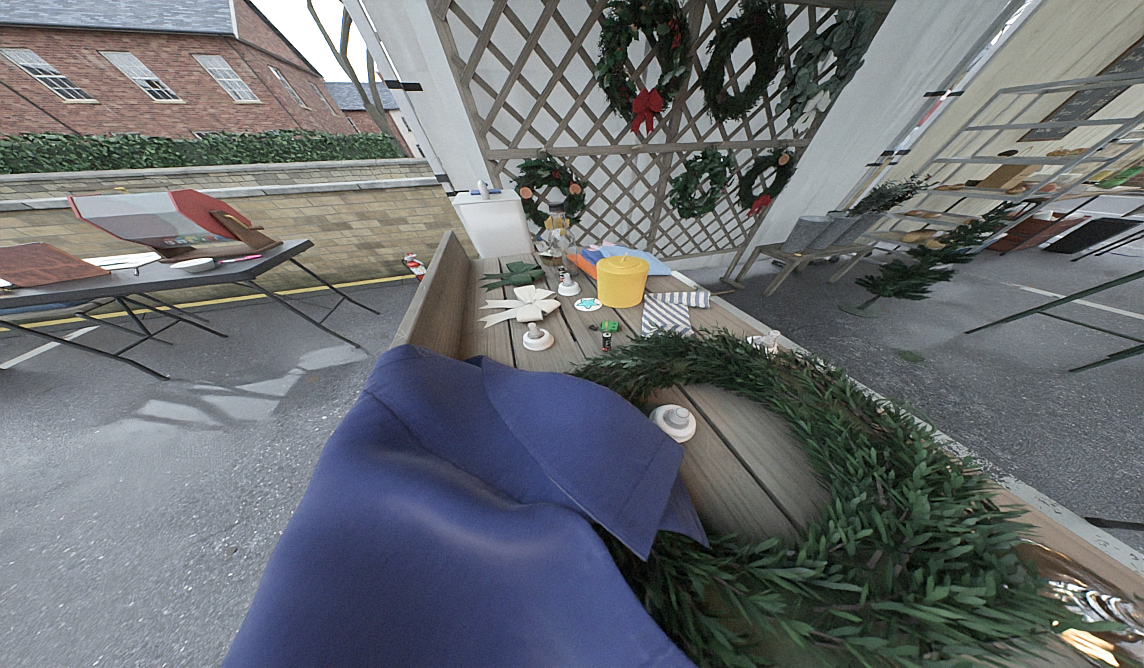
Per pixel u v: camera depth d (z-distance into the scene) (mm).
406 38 747
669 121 1051
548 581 134
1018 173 1738
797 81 970
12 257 876
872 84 1224
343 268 2207
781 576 145
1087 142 2132
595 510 134
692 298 459
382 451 154
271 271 2063
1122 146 4089
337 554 116
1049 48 1339
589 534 130
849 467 184
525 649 131
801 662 116
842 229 1578
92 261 1144
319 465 140
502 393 243
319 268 2150
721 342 271
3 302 865
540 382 229
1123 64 1501
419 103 859
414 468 142
